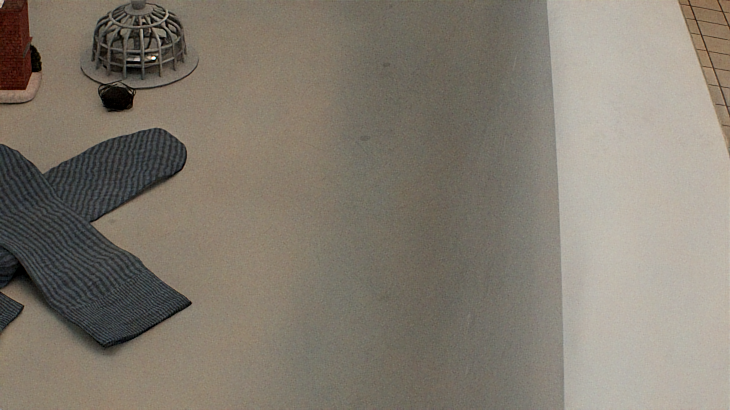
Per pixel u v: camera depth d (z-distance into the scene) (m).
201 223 0.756
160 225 0.749
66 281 0.677
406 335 0.621
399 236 0.735
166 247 0.729
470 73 0.745
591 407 0.250
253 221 0.762
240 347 0.652
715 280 0.295
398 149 0.841
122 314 0.661
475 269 0.495
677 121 0.371
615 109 0.374
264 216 0.768
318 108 0.900
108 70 0.909
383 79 0.939
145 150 0.815
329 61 0.968
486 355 0.399
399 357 0.611
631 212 0.320
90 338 0.645
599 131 0.360
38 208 0.739
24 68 0.861
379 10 1.016
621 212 0.320
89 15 1.010
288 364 0.641
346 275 0.714
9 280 0.673
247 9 1.036
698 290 0.290
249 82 0.929
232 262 0.722
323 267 0.722
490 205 0.496
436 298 0.589
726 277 0.296
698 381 0.259
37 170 0.750
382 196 0.791
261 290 0.699
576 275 0.296
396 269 0.702
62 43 0.963
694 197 0.331
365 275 0.713
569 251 0.308
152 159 0.802
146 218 0.754
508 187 0.444
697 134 0.365
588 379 0.259
